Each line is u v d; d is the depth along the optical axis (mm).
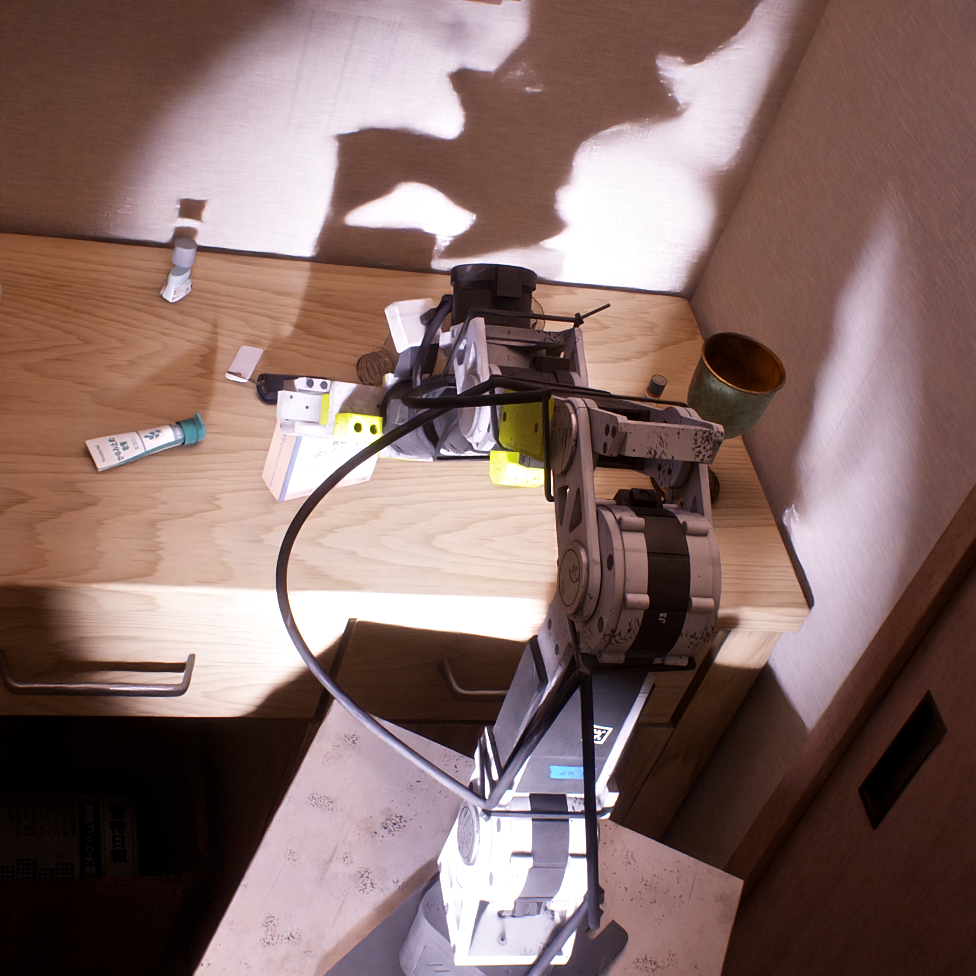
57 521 1425
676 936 1336
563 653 1055
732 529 1630
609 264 1817
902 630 1365
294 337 1650
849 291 1575
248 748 1812
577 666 1012
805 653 1612
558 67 1635
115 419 1518
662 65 1655
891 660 1377
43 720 2082
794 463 1650
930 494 1441
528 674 1093
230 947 1233
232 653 1505
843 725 1437
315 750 1364
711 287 1830
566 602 1028
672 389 1745
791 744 1627
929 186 1467
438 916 1204
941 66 1462
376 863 1310
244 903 1259
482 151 1687
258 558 1454
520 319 1312
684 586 1002
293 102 1611
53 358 1548
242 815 1820
